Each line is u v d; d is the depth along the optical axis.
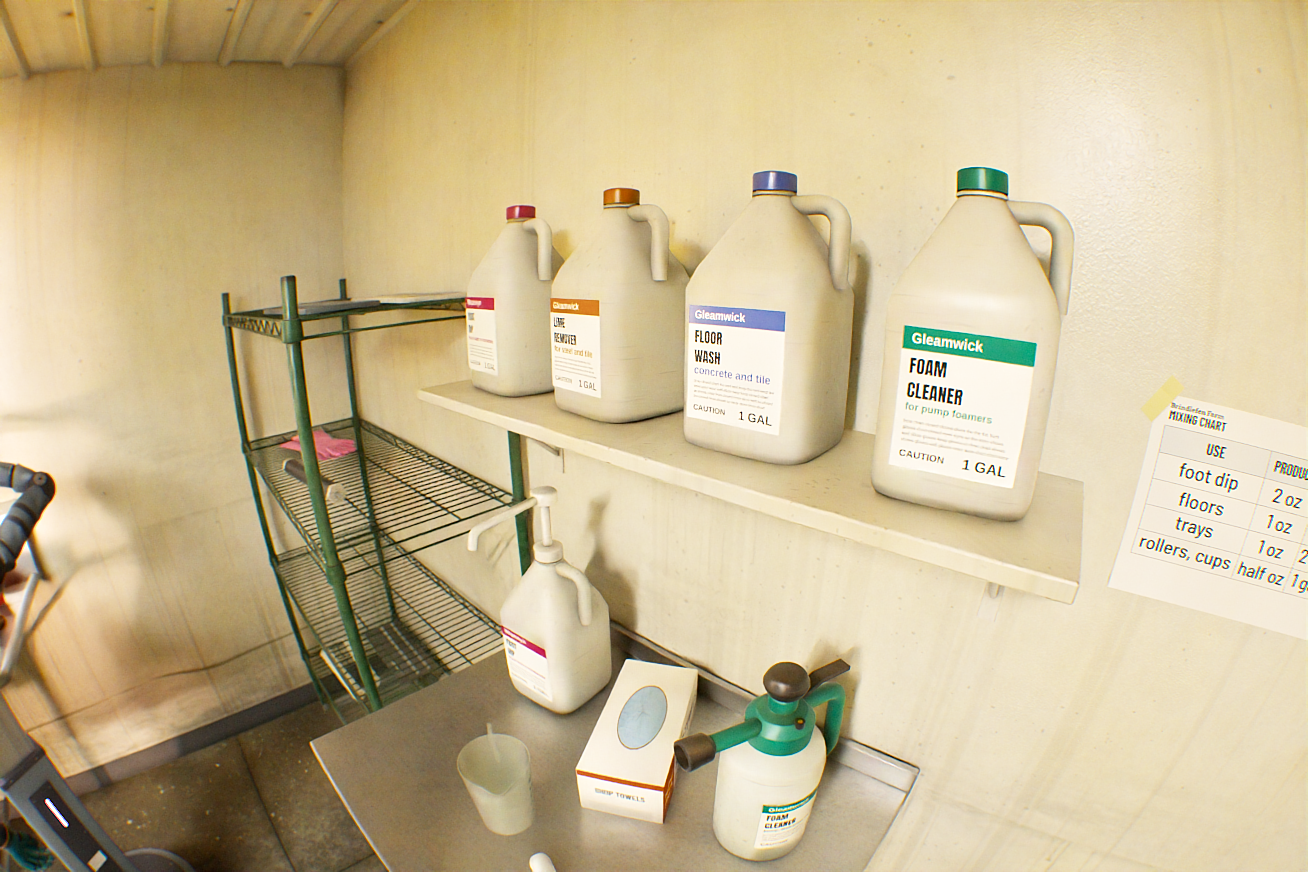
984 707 0.603
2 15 0.382
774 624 0.811
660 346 0.668
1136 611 0.458
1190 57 0.293
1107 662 0.486
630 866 0.585
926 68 0.484
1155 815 0.438
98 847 0.568
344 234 1.653
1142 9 0.307
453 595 1.504
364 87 1.389
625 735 0.711
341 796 0.635
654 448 0.583
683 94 0.697
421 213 1.248
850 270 0.615
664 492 0.901
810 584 0.753
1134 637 0.462
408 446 1.476
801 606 0.771
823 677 0.584
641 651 1.000
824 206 0.491
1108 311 0.434
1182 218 0.356
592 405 0.668
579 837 0.627
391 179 1.337
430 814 0.635
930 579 0.630
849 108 0.558
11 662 0.631
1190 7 0.270
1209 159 0.318
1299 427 0.308
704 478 0.508
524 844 0.608
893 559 0.660
